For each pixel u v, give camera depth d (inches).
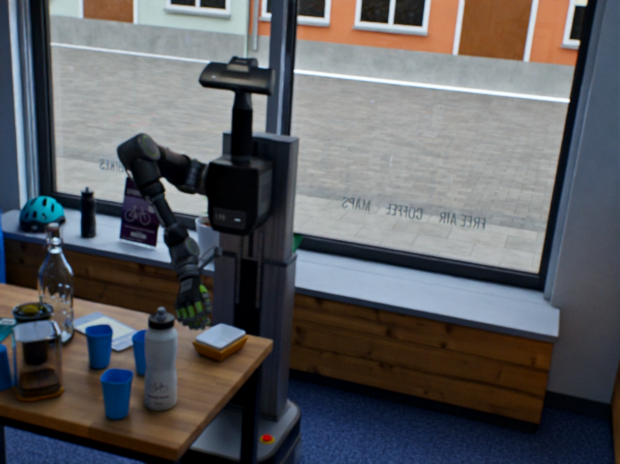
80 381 74.87
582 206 121.91
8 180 155.10
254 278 100.84
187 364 79.33
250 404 86.42
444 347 123.77
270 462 98.38
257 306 101.71
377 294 127.43
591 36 116.60
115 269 139.38
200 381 76.29
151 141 85.10
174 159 88.43
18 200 155.76
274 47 132.42
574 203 122.16
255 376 85.15
